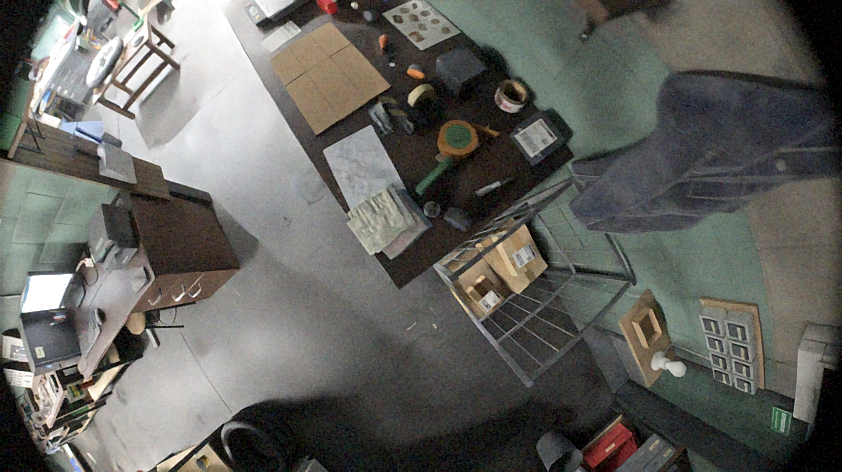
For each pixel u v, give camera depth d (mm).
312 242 1552
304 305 1525
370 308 1533
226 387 1464
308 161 1583
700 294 483
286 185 1572
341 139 699
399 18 734
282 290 1527
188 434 1406
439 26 734
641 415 1186
